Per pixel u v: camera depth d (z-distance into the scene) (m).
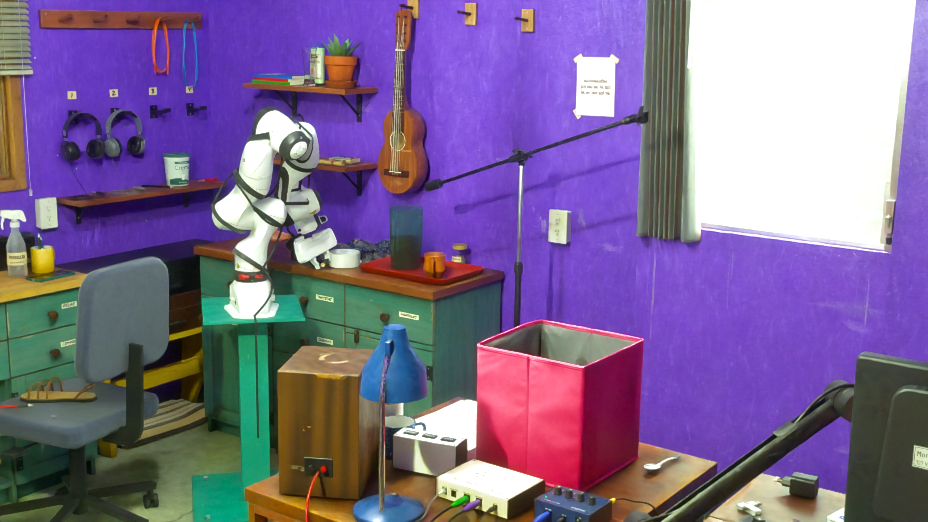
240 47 4.943
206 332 4.698
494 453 2.502
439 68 4.332
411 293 3.987
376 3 4.462
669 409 3.979
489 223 4.309
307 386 2.302
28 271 4.224
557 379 2.373
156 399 3.844
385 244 4.488
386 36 4.459
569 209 4.091
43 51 4.396
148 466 4.433
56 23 4.405
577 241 4.092
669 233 3.809
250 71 4.930
